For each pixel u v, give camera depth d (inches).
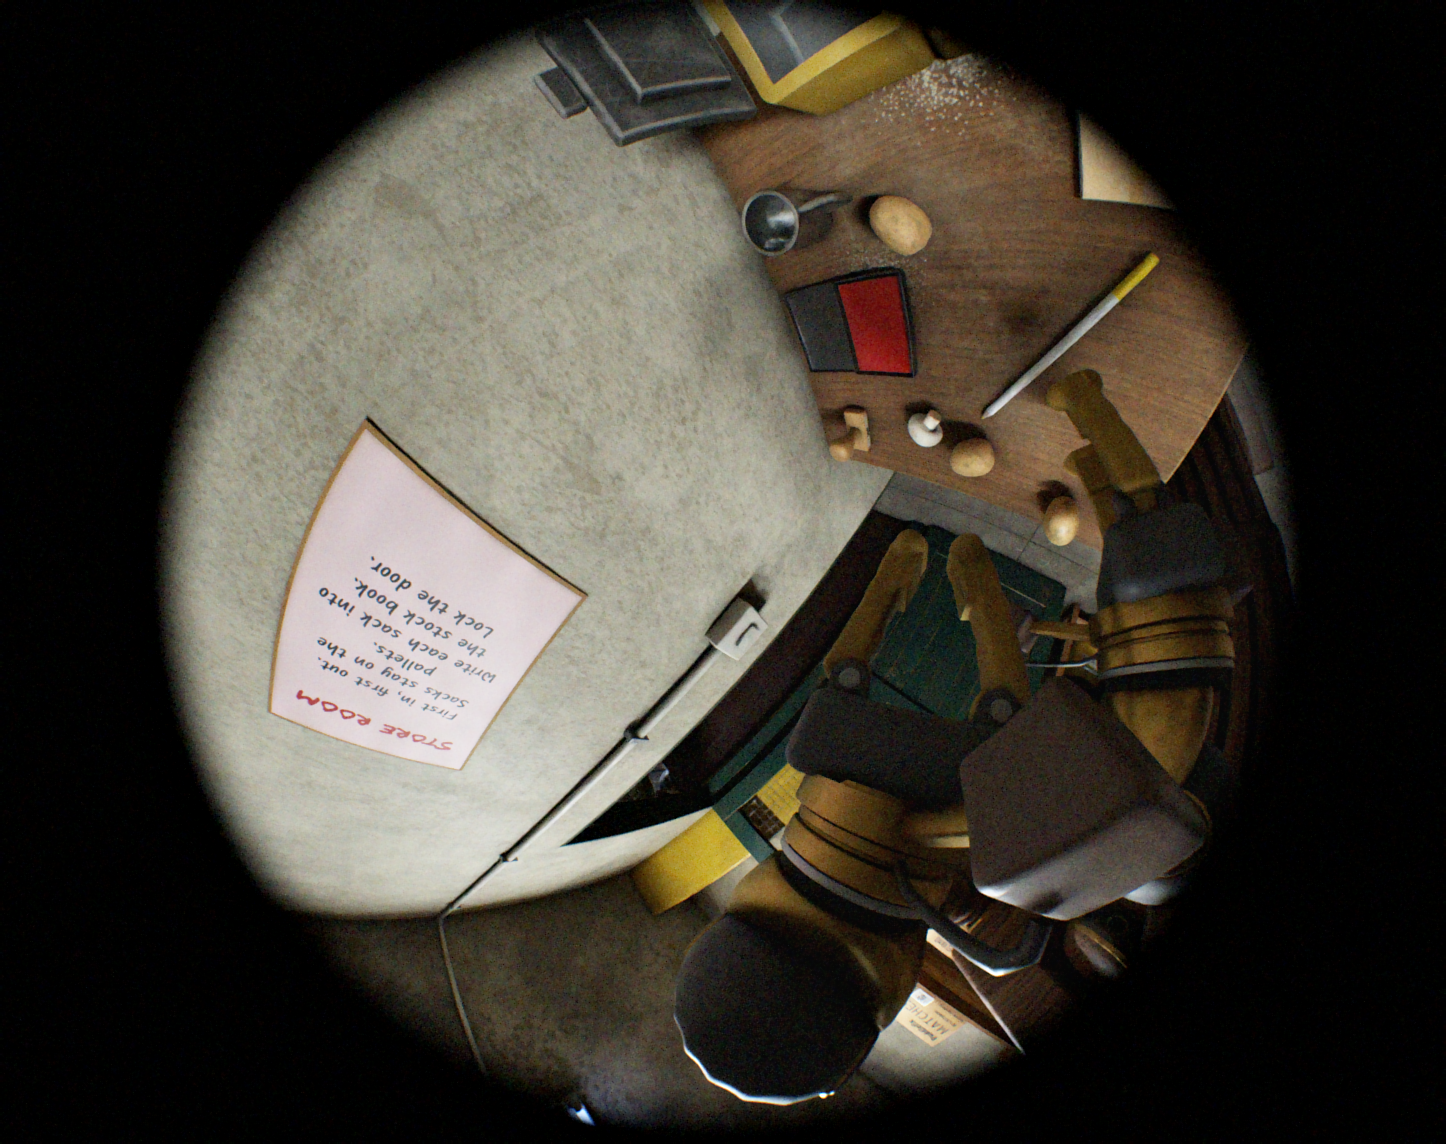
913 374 7.81
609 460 8.81
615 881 35.10
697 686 18.41
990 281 3.40
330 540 3.08
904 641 45.45
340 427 2.53
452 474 5.52
